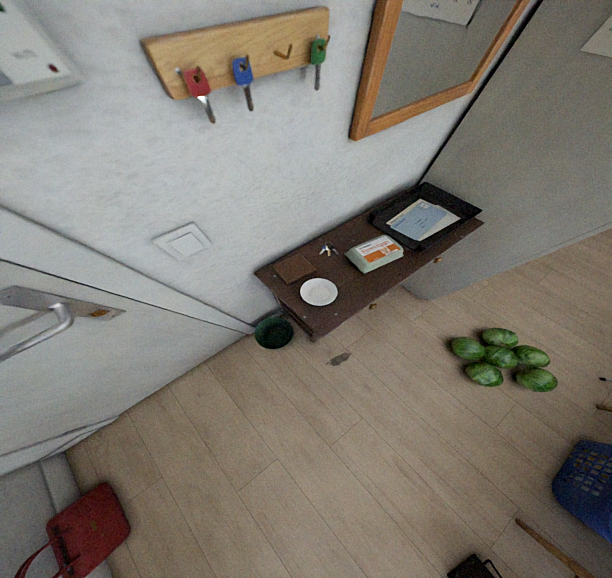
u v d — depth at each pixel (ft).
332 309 1.939
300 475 3.314
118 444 3.502
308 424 3.629
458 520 3.076
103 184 0.828
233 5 0.648
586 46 1.349
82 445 3.497
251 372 4.020
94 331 1.511
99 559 2.570
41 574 2.445
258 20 0.680
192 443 3.507
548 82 1.550
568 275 5.016
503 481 3.278
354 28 0.892
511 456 3.422
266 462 3.390
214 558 2.905
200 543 2.972
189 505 3.155
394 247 1.995
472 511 3.121
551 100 1.596
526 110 1.717
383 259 1.940
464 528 3.038
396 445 3.491
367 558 2.903
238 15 0.670
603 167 1.645
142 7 0.559
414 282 4.459
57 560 2.481
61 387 1.868
